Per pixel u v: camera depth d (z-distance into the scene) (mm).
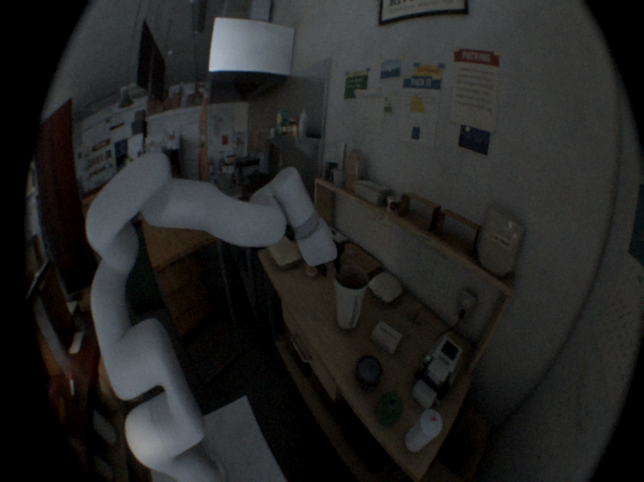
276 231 376
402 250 998
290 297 886
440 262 821
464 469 449
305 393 1132
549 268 404
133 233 218
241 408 462
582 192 247
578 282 287
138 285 1344
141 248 1306
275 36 1358
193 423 192
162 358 193
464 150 637
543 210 407
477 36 431
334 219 1449
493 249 489
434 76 648
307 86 1425
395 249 1036
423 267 903
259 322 1571
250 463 341
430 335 766
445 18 504
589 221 231
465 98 571
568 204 310
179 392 196
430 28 578
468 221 620
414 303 934
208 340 1532
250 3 1618
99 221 122
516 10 237
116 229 151
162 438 141
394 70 798
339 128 1223
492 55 415
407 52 713
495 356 616
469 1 382
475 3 366
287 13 1499
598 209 186
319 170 1456
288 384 1392
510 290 442
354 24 902
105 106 2476
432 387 518
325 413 1038
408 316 858
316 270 1030
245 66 1324
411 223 774
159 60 1451
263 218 351
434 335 766
